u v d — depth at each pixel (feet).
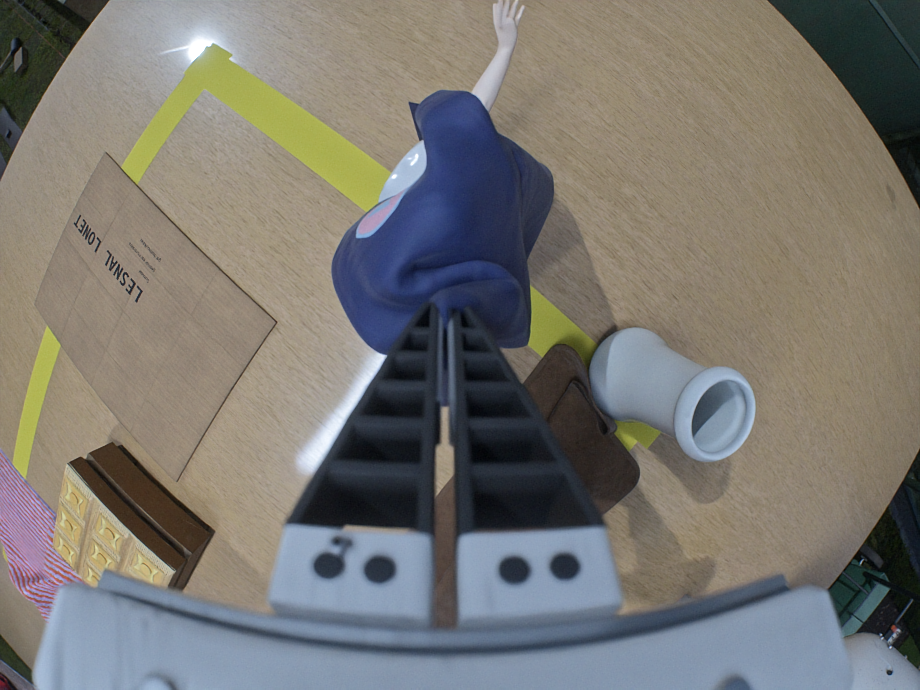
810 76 0.991
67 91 1.047
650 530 1.166
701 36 1.001
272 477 1.170
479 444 0.252
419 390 0.277
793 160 1.034
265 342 1.129
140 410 1.147
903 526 3.786
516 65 1.037
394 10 1.022
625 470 1.138
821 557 1.181
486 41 1.030
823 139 1.018
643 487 1.151
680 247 1.079
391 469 0.212
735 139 1.038
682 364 0.747
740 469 1.142
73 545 0.930
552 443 0.230
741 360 1.107
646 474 1.147
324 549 0.167
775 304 1.087
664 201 1.067
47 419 1.184
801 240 1.062
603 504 1.148
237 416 1.153
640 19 1.004
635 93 1.035
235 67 1.045
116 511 0.935
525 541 0.174
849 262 1.061
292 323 1.122
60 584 1.140
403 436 0.248
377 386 0.276
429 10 1.021
